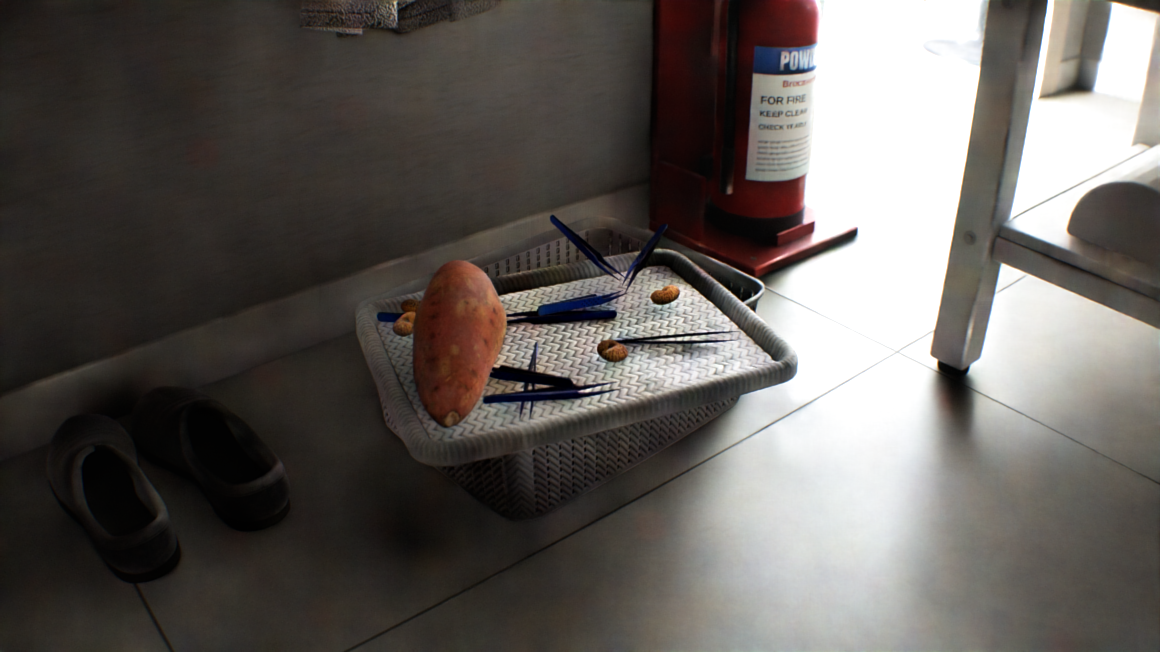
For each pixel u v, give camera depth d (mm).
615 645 806
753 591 860
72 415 1043
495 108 1279
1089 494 966
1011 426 1077
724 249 1441
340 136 1148
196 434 1044
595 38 1339
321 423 1085
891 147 1912
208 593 848
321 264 1201
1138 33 2234
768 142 1386
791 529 933
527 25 1257
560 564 893
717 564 892
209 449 1019
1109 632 796
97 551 889
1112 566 870
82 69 917
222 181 1071
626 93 1417
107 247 1010
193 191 1052
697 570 885
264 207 1119
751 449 1046
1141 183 946
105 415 1071
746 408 1114
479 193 1318
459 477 978
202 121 1027
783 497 975
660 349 942
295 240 1163
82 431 962
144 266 1047
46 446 1034
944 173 1789
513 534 928
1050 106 2222
